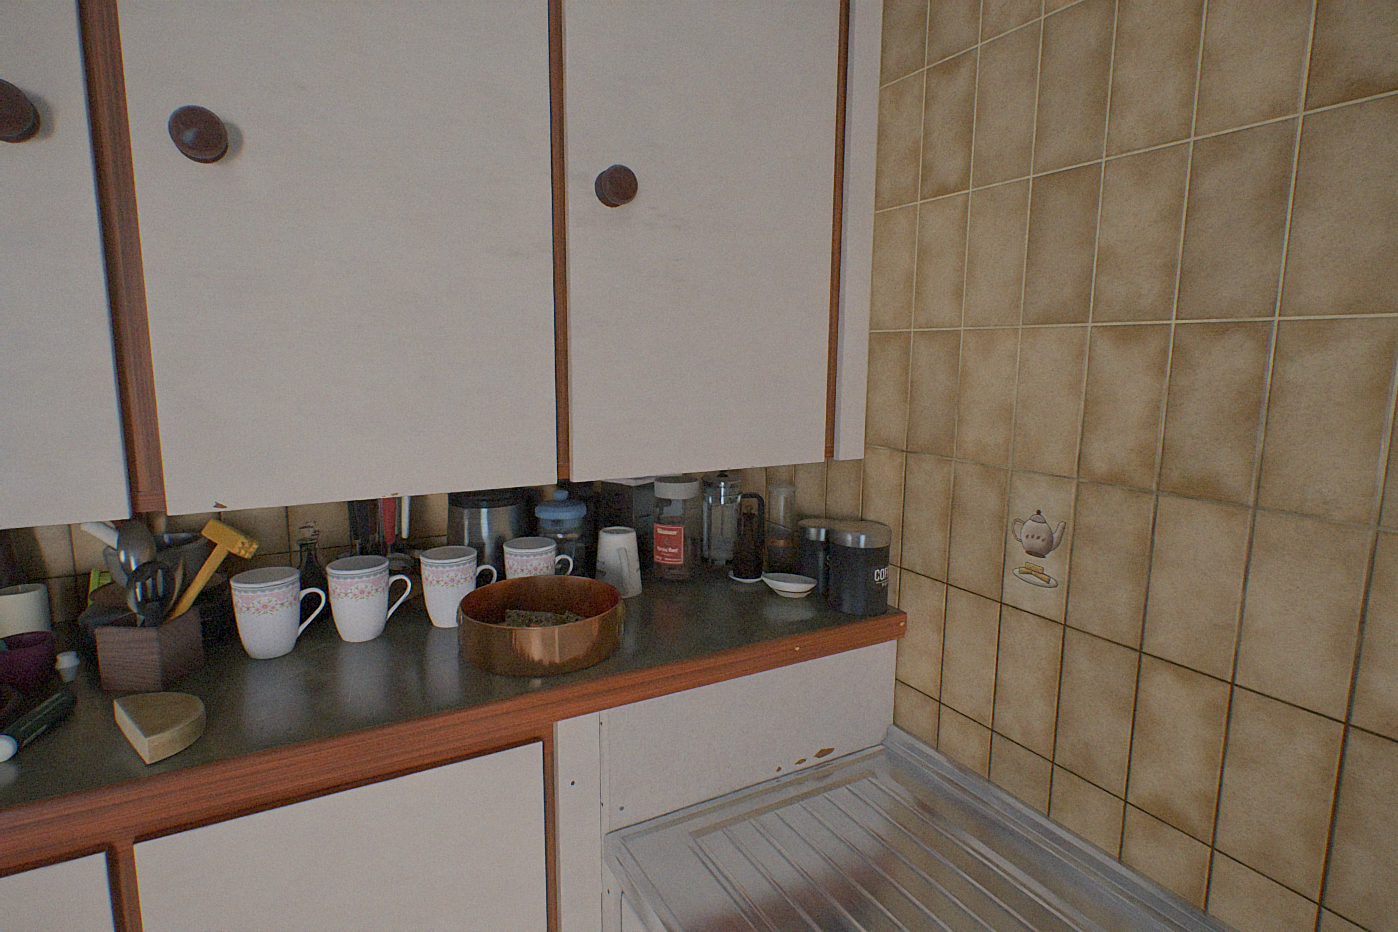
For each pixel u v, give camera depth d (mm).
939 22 1097
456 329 938
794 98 1134
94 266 758
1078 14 911
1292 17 723
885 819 1077
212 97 786
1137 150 862
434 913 934
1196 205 809
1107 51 883
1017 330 1015
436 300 922
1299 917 767
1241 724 803
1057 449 974
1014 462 1033
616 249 1027
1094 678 949
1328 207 708
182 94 774
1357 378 698
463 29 896
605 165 1004
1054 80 944
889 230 1213
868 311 1260
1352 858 725
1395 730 690
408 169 887
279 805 834
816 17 1134
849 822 1070
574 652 989
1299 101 724
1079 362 939
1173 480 849
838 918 888
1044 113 959
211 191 797
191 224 792
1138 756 905
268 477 858
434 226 910
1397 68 659
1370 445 692
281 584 1015
